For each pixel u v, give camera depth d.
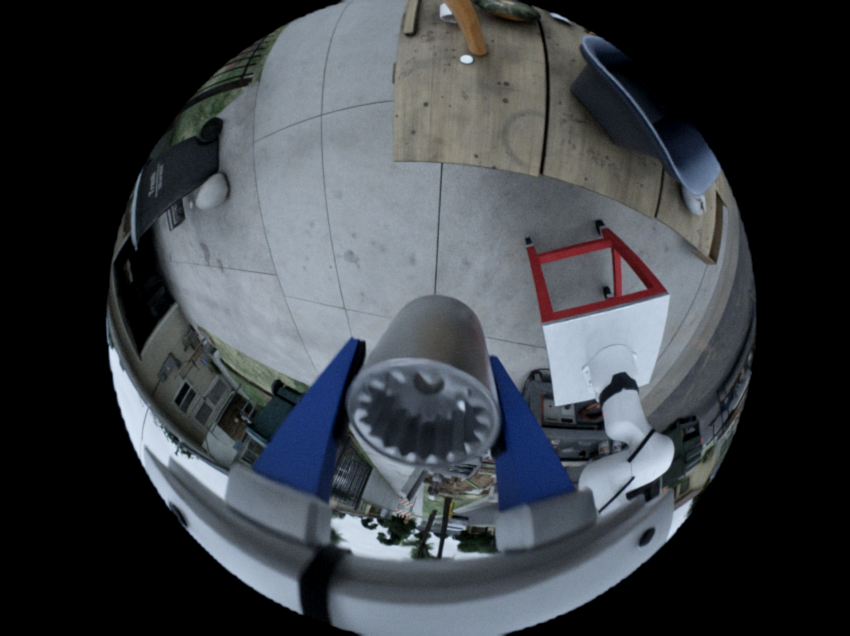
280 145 0.866
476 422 0.052
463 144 0.202
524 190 0.831
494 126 0.181
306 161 0.927
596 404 1.277
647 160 0.131
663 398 1.331
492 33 0.088
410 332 0.055
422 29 0.097
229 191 1.101
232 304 2.025
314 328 1.779
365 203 1.036
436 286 1.247
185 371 3.516
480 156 0.207
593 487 0.302
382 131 0.790
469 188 0.890
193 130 0.576
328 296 1.501
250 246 1.396
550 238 0.926
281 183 1.028
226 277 1.748
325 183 0.999
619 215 0.739
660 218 0.167
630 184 0.164
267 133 0.808
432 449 0.057
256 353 2.597
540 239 0.944
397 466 4.175
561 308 1.127
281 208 1.139
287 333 1.969
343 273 1.345
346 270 1.325
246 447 6.306
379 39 0.423
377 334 1.609
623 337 0.479
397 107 0.185
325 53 0.458
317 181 0.997
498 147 0.195
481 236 1.015
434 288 1.259
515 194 0.854
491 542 5.113
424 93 0.169
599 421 1.439
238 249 1.452
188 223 1.419
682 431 1.334
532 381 1.333
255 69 0.379
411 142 0.211
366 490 4.697
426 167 0.871
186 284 2.320
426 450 0.059
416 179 0.915
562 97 0.131
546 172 0.197
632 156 0.140
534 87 0.135
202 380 4.186
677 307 0.841
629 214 0.713
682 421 1.480
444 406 0.068
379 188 0.974
